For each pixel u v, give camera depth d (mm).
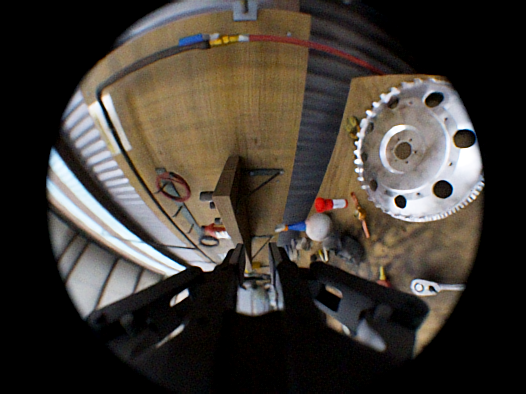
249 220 712
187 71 203
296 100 296
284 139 389
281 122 347
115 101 184
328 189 477
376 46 177
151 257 1660
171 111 274
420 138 103
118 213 718
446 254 69
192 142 363
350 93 254
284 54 200
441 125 61
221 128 345
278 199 600
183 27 112
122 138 281
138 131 286
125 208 737
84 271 1070
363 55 219
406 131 125
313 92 357
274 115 330
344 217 373
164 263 1984
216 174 471
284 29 148
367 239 262
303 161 594
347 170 348
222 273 55
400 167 153
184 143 361
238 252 84
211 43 139
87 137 276
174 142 350
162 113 270
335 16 138
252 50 190
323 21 156
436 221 94
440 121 61
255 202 604
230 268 61
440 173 78
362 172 261
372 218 250
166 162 400
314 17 149
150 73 173
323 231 410
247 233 605
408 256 139
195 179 477
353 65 261
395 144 155
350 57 159
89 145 313
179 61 177
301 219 984
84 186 390
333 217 443
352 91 244
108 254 1917
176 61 174
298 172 636
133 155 343
